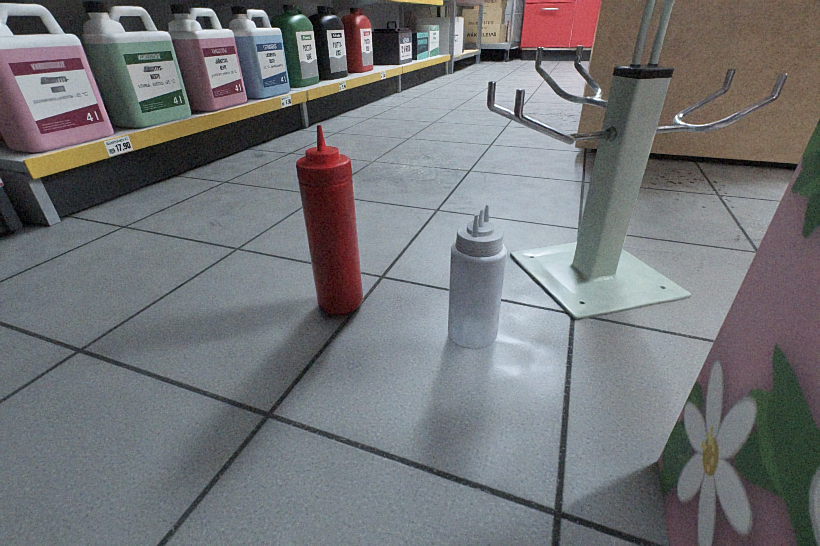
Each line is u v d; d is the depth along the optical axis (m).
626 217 0.610
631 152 0.555
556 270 0.684
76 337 0.566
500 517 0.352
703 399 0.317
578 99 0.627
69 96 0.889
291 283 0.675
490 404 0.456
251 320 0.592
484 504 0.362
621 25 1.097
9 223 0.831
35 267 0.734
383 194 1.017
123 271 0.717
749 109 0.554
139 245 0.802
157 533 0.345
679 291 0.626
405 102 2.175
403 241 0.798
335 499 0.368
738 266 0.698
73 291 0.665
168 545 0.337
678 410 0.445
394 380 0.489
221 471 0.393
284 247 0.784
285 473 0.390
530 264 0.703
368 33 2.129
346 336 0.559
